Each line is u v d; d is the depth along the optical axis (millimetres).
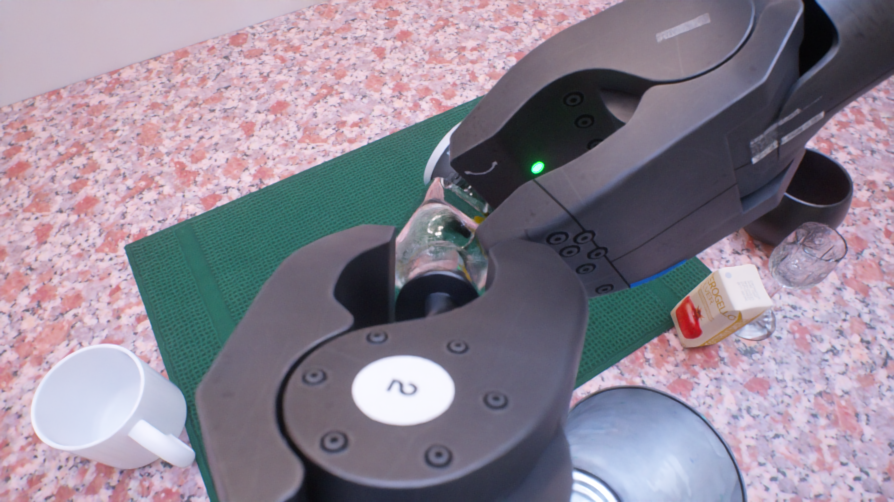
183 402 488
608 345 533
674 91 173
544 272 147
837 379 516
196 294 568
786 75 171
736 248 602
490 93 225
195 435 485
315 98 747
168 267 587
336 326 113
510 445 86
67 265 593
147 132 710
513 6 870
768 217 558
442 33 830
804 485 462
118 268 590
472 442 86
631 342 535
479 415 92
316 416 90
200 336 541
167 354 530
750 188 211
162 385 452
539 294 131
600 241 196
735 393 508
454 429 89
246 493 75
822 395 507
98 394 478
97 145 697
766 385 513
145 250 600
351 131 710
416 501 80
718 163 182
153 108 737
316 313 117
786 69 169
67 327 550
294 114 729
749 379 516
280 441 84
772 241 577
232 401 92
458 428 89
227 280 577
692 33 178
